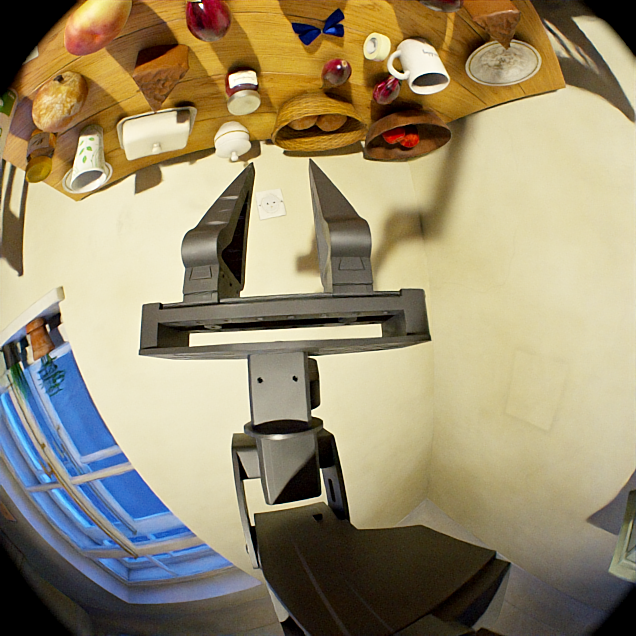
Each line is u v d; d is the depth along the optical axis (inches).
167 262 19.74
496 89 11.84
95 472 18.83
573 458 17.13
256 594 32.67
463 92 14.03
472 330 33.15
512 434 28.67
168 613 19.06
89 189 8.33
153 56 4.03
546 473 21.74
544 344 21.84
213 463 25.12
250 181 4.84
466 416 38.33
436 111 18.98
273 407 3.73
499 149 18.86
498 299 27.36
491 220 24.45
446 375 41.14
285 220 25.33
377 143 25.84
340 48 9.18
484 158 21.36
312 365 7.73
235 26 5.20
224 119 14.71
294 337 28.31
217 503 25.87
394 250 33.84
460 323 35.08
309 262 27.68
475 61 8.36
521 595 16.52
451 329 37.25
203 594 26.46
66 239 12.18
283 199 24.71
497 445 31.96
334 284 3.99
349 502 39.37
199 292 3.66
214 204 4.09
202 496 24.61
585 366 16.10
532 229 19.53
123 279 17.36
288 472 3.54
